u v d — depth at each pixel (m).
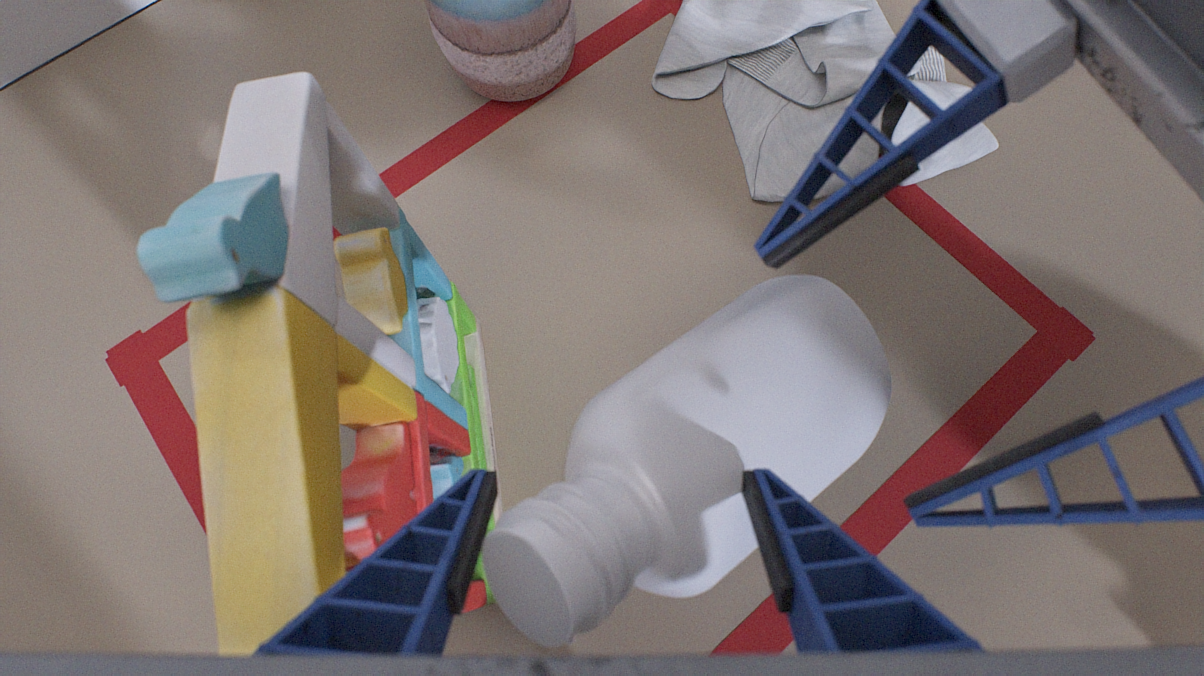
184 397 0.326
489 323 0.337
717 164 0.370
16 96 0.397
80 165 0.377
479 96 0.390
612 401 0.124
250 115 0.158
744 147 0.371
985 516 0.100
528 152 0.375
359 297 0.201
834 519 0.300
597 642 0.283
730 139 0.376
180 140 0.382
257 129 0.155
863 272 0.344
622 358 0.329
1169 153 0.095
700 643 0.283
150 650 0.285
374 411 0.184
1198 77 0.082
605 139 0.377
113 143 0.382
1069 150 0.370
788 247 0.121
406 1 0.418
